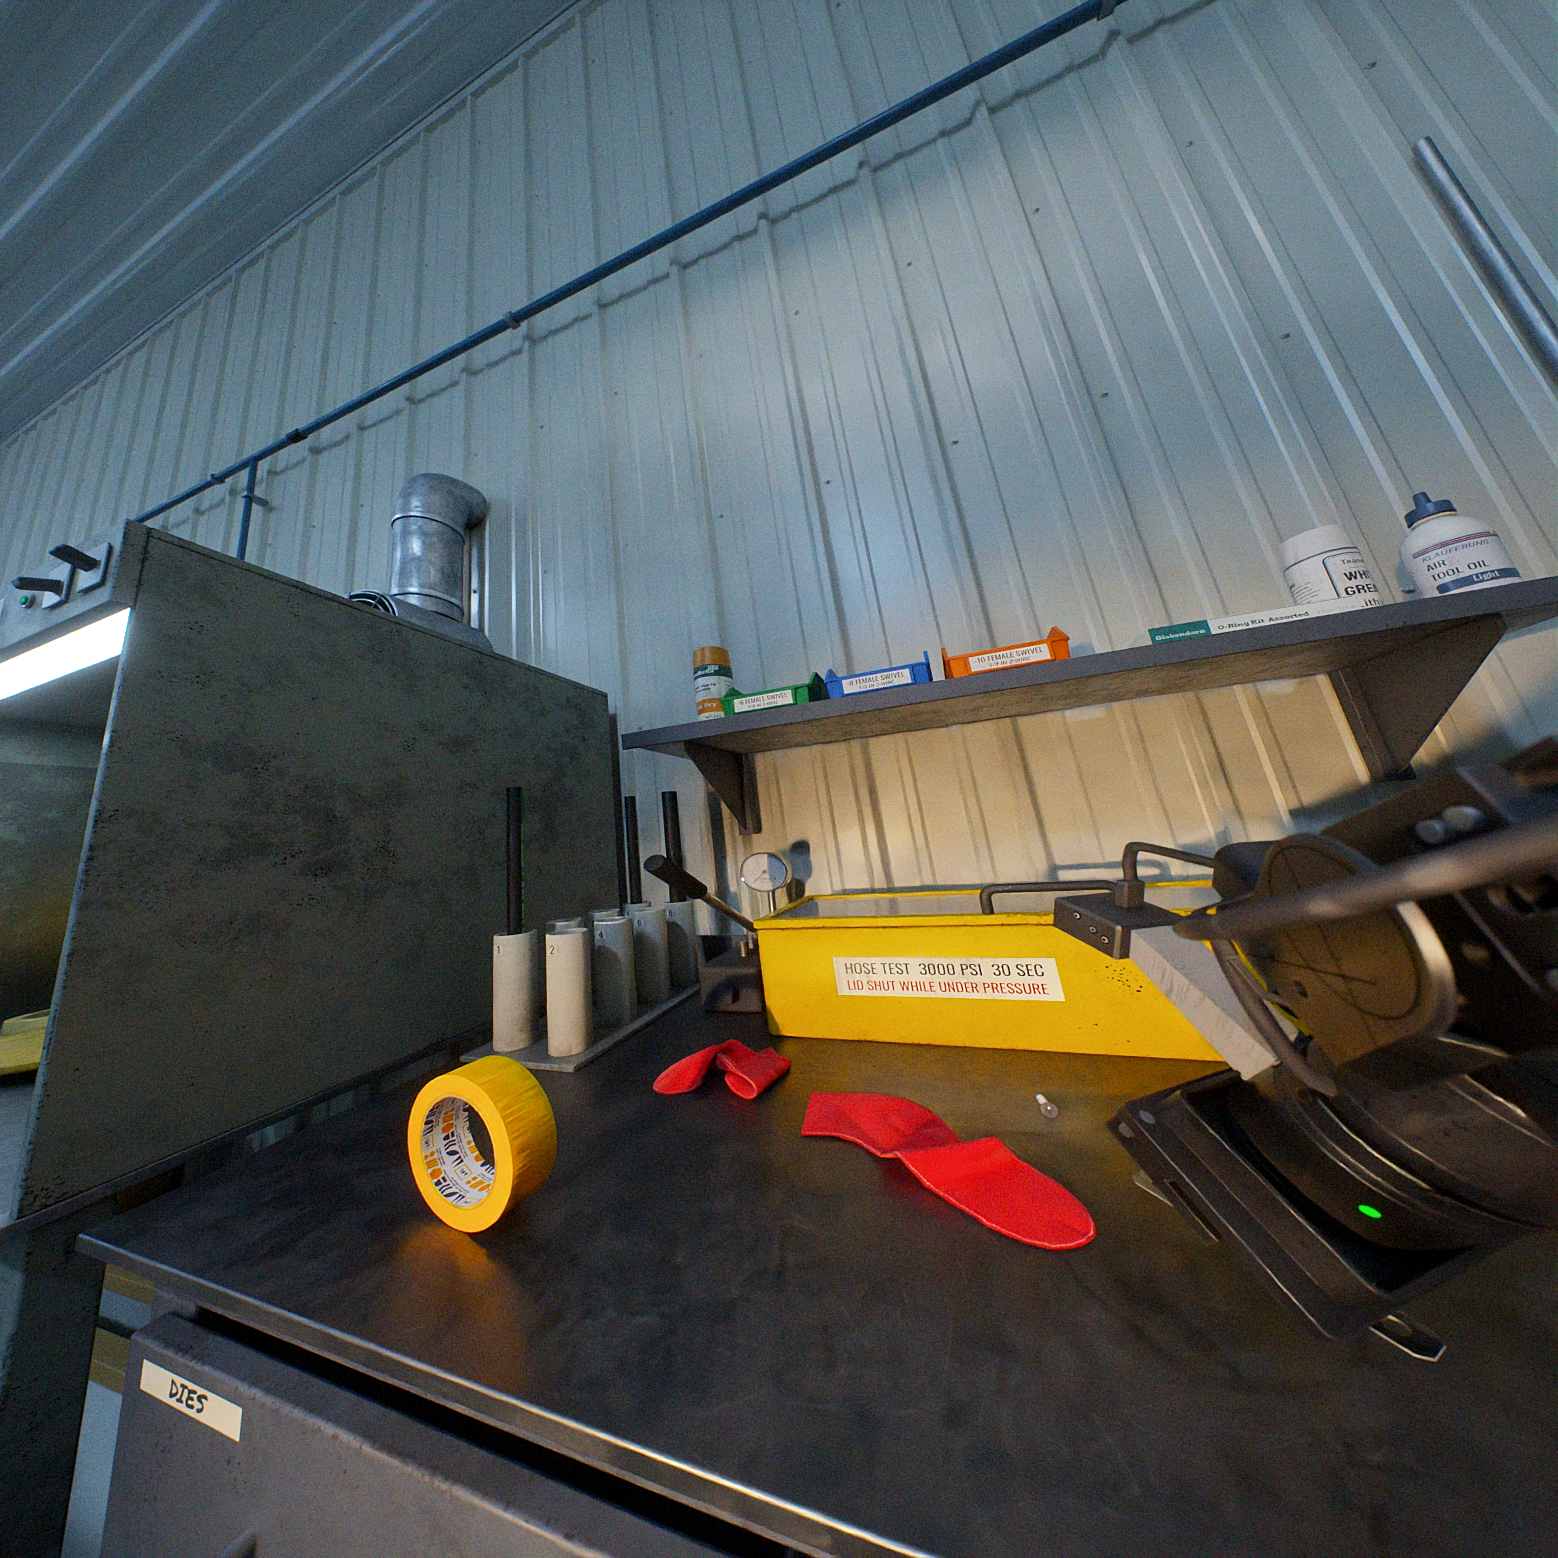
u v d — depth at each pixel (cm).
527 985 57.8
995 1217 27.2
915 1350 20.9
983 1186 29.5
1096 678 61.0
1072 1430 17.7
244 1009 46.1
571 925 66.0
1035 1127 35.2
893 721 76.4
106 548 45.0
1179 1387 18.8
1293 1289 14.3
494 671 80.6
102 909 39.8
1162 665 54.5
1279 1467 16.3
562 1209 30.8
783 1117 39.0
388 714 63.7
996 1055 46.4
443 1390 21.3
